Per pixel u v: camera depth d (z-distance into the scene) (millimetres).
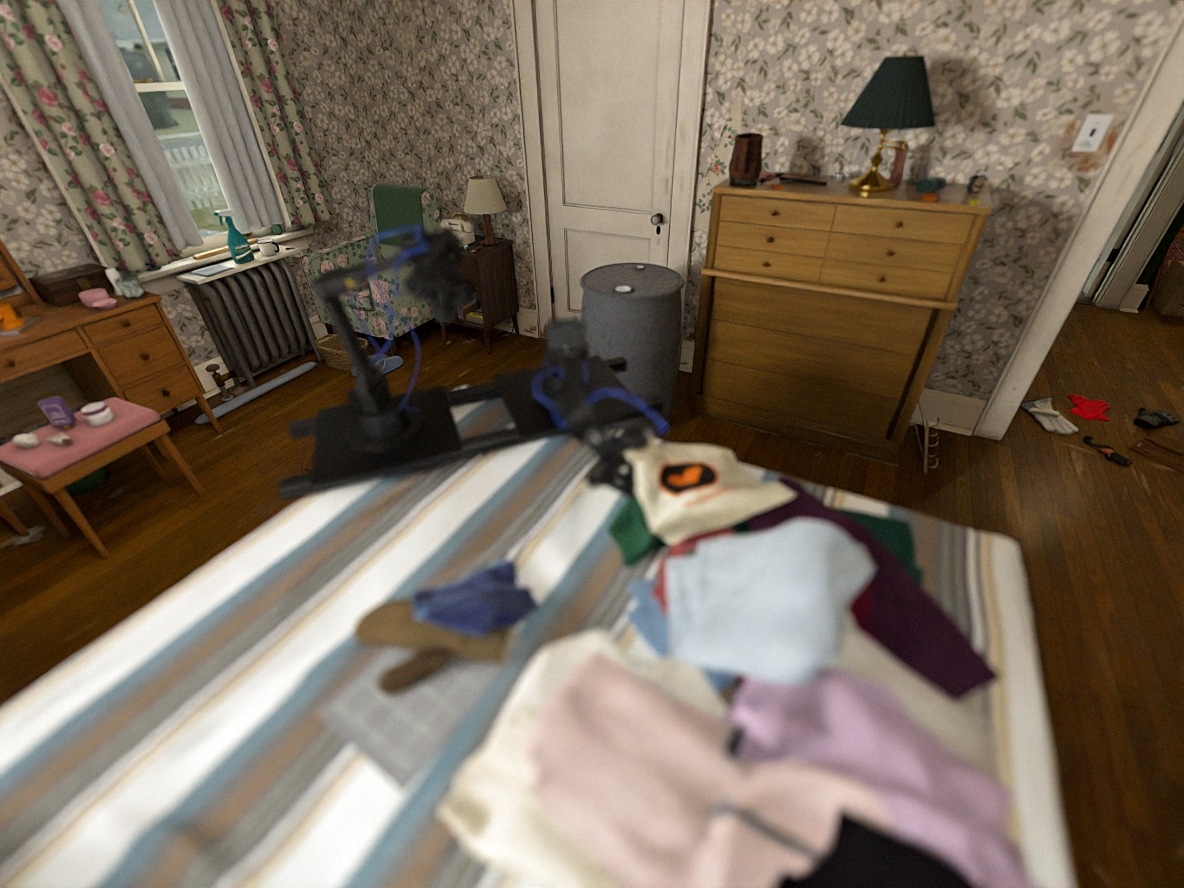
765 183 2206
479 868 728
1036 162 2003
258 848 753
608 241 3029
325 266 3361
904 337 2122
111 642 1033
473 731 875
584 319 2419
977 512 2161
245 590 1122
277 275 3024
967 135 2056
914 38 1989
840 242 2070
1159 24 1707
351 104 3387
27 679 1670
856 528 1117
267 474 2471
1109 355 3209
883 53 2051
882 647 946
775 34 2179
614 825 693
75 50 2132
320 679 955
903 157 2066
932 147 2124
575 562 1161
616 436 1023
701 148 2532
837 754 770
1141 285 3627
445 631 980
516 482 1384
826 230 2072
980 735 828
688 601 1026
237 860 742
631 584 1099
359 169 3553
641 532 1143
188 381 2539
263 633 1036
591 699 844
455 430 1499
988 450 2489
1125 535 2044
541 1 2542
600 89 2627
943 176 2154
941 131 2086
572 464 1441
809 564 925
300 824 775
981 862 653
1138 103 1792
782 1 2116
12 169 2193
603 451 1044
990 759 802
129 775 835
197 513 2266
